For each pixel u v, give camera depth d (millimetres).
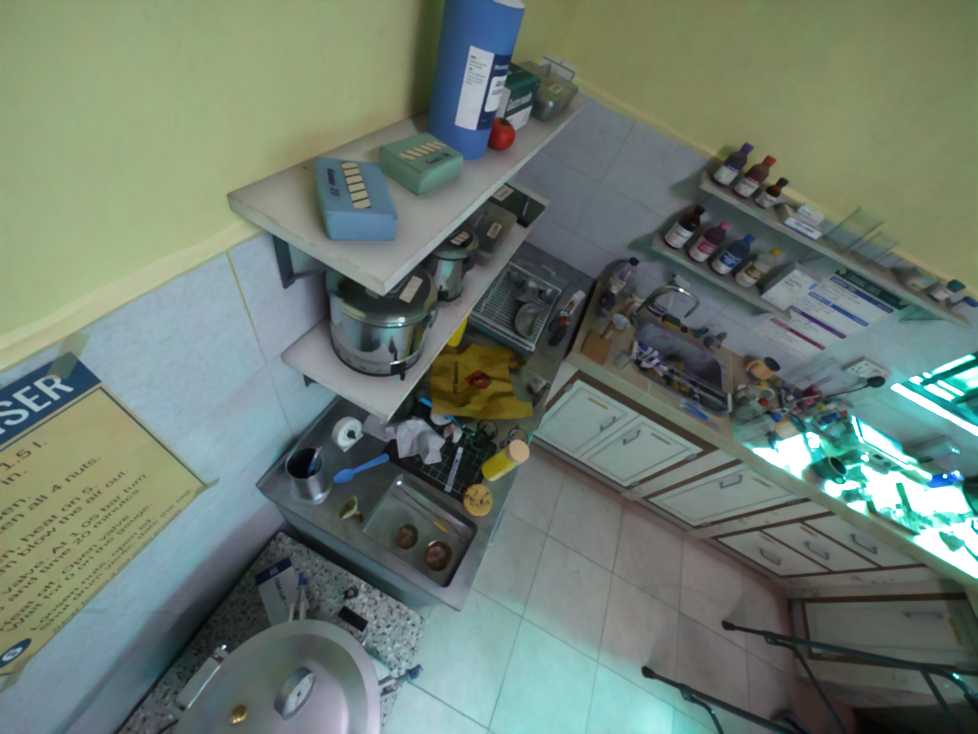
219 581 938
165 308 399
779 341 1667
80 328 328
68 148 270
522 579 1729
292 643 699
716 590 1988
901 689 1490
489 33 478
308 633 719
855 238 1302
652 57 1204
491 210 1036
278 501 872
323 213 394
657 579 1925
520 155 693
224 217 418
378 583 1364
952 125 1044
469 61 501
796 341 1636
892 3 949
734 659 1808
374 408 642
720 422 1468
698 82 1200
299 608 761
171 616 794
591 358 1454
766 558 1913
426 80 641
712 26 1104
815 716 1767
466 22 471
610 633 1708
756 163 1280
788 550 1845
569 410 1799
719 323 1729
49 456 364
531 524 1893
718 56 1142
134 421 436
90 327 339
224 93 348
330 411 987
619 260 1719
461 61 504
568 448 2037
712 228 1467
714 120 1247
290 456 782
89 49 254
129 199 322
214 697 632
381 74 532
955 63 971
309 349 670
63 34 240
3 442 321
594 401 1676
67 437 371
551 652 1595
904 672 1507
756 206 1275
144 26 274
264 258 495
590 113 1372
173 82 308
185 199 367
